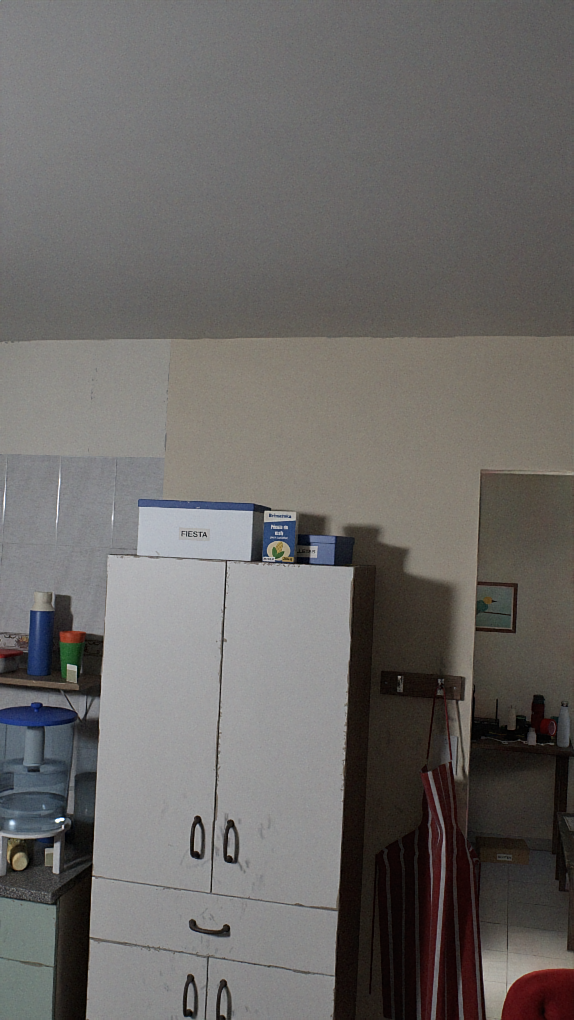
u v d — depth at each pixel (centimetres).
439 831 260.8
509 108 133.8
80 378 306.7
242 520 258.1
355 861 262.4
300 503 287.1
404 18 112.1
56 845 261.5
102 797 255.0
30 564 307.7
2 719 257.0
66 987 257.0
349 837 250.2
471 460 275.6
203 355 297.0
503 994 382.7
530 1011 258.5
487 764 589.0
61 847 262.0
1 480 311.8
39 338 307.9
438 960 253.1
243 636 247.8
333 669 241.6
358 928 273.4
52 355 309.6
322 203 175.3
